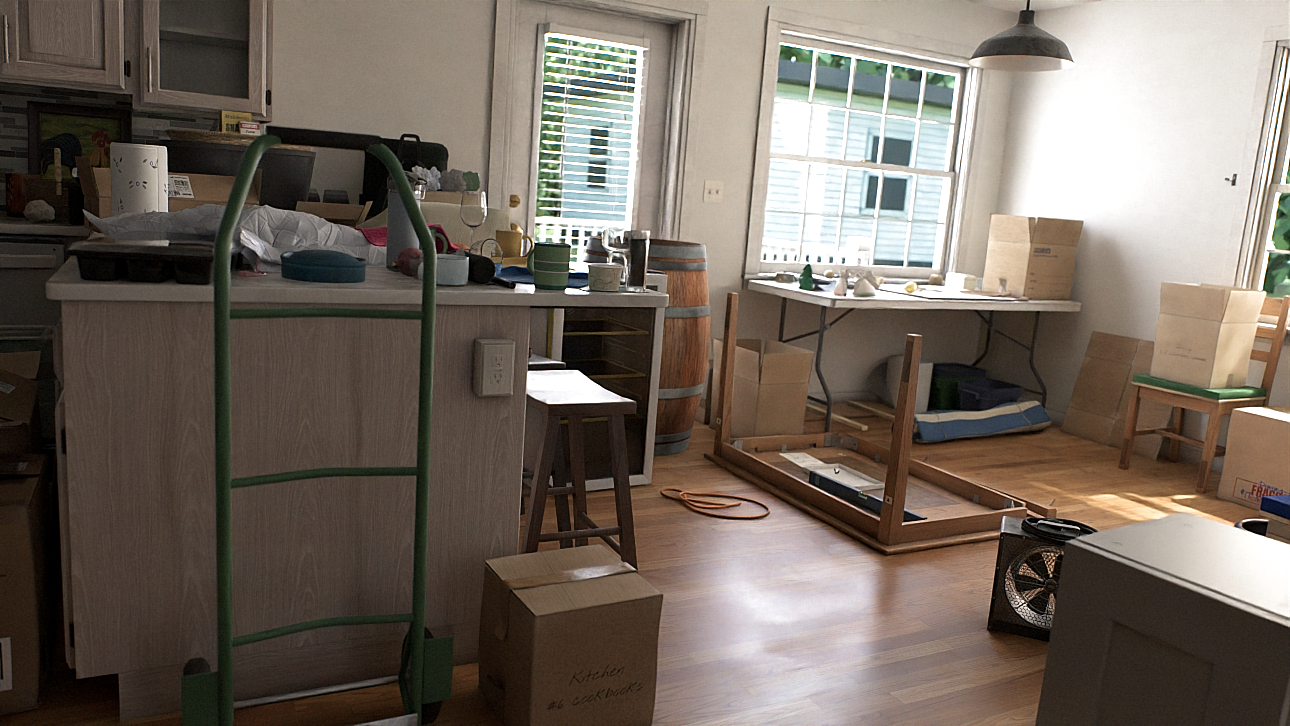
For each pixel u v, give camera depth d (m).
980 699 2.250
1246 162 4.489
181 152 3.275
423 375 1.719
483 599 2.084
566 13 4.477
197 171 3.302
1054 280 5.251
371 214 3.579
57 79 3.212
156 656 1.903
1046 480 4.255
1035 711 2.211
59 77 3.213
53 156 3.488
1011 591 2.718
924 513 3.578
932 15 5.362
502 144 4.318
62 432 1.775
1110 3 5.142
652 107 4.781
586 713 1.929
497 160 4.322
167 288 1.774
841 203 5.398
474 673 2.198
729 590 2.783
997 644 2.553
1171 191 4.851
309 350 1.930
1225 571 1.490
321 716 1.973
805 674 2.312
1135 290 5.043
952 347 5.940
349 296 1.935
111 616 1.849
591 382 2.607
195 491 1.879
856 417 5.228
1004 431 5.008
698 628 2.519
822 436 4.446
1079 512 3.807
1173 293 4.322
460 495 2.148
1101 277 5.227
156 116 3.659
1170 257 4.862
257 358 1.886
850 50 5.249
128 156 2.599
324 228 2.398
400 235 2.331
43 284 3.062
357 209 3.541
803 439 4.395
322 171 3.993
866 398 5.663
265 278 2.013
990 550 3.287
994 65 3.828
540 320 3.441
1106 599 1.527
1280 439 3.925
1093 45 5.243
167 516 1.863
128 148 2.595
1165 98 4.869
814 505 3.558
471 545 2.184
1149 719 1.478
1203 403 4.209
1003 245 5.266
